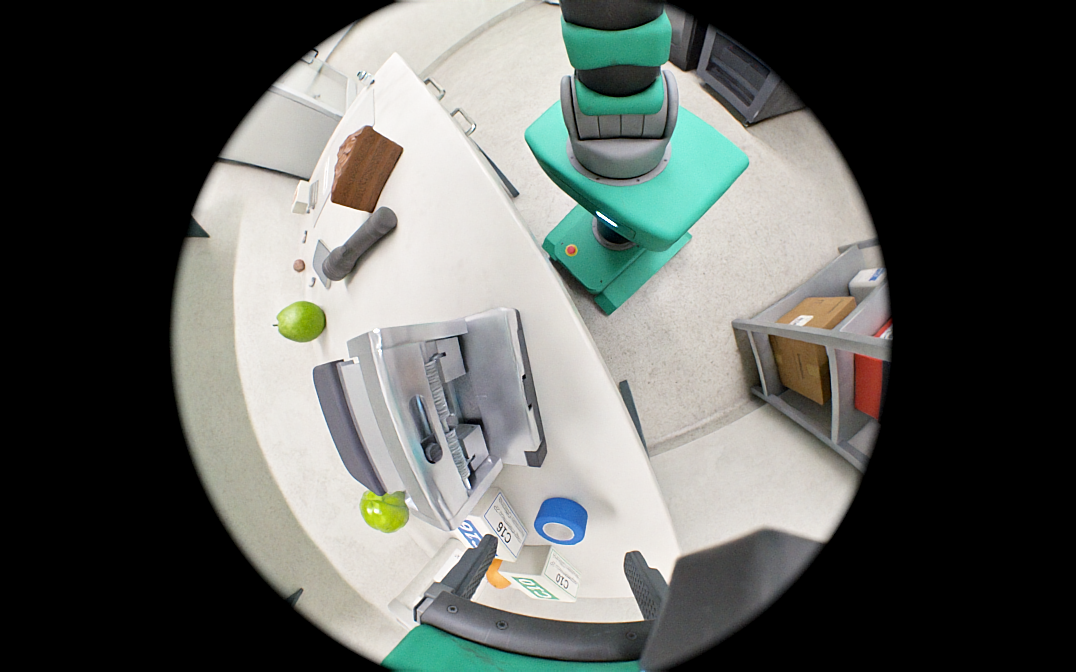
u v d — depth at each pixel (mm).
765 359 579
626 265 688
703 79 431
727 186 206
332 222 278
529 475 179
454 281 178
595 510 159
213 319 157
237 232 215
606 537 159
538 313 154
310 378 356
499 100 944
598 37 68
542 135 291
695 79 489
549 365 156
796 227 496
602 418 147
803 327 324
